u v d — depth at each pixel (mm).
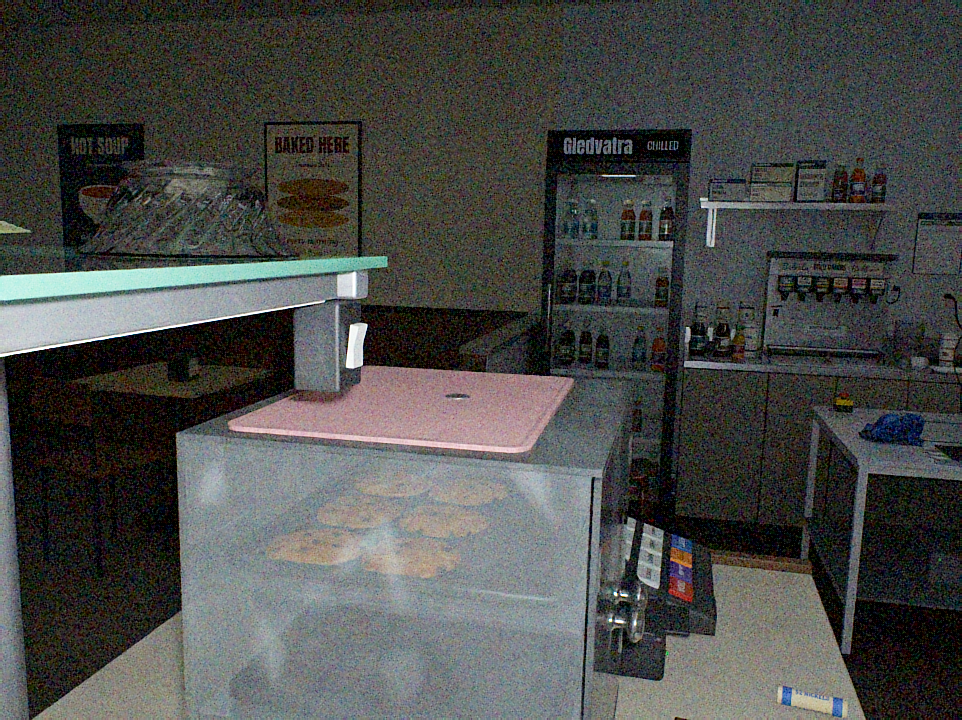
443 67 4808
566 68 4642
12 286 260
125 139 5354
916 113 4254
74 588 3423
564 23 4609
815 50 4324
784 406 3952
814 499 3981
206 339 5434
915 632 3202
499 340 3591
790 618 1283
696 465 4094
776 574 1453
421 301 5049
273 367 4896
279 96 5078
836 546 3462
